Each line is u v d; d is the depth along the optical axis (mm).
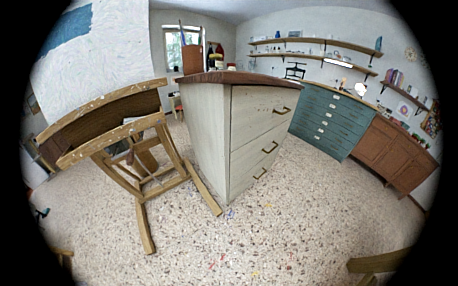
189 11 980
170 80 1733
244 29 1671
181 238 414
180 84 353
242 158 333
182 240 405
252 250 382
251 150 348
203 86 200
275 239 424
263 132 340
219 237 451
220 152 265
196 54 282
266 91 230
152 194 544
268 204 636
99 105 137
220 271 277
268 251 367
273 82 208
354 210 406
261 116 276
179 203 613
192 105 312
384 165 423
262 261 319
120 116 250
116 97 169
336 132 880
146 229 373
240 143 273
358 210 386
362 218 309
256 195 702
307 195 655
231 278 243
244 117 226
